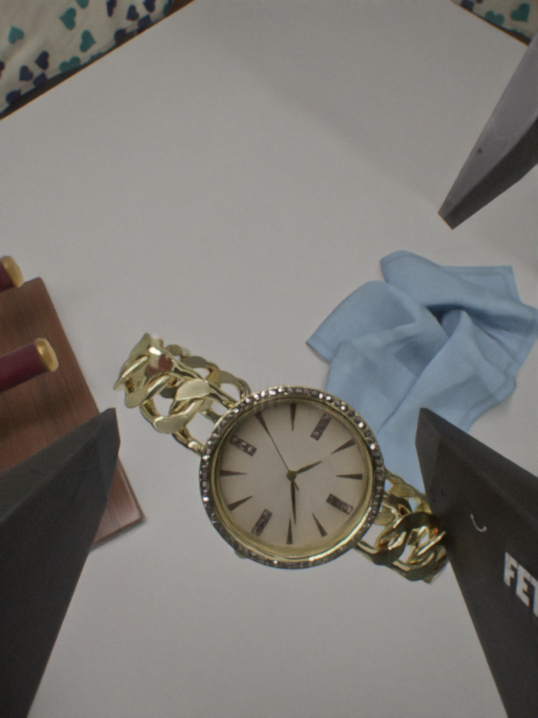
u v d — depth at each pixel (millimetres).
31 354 375
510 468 96
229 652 394
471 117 613
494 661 94
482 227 552
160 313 503
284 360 487
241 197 559
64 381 459
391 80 633
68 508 100
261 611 405
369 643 399
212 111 606
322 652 396
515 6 650
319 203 559
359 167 579
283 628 401
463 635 403
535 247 544
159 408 466
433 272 496
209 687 385
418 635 402
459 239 545
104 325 496
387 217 554
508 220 557
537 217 559
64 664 388
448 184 573
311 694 385
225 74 630
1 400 451
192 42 650
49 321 481
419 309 448
